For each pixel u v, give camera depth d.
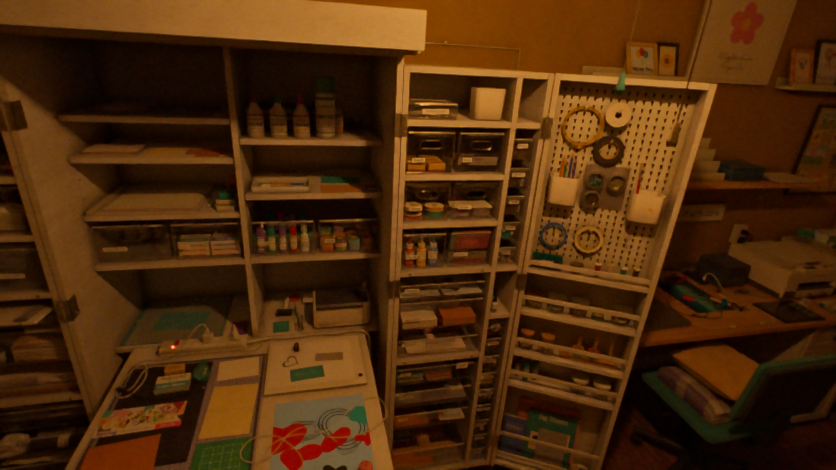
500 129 1.499
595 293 1.716
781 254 2.382
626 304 1.696
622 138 1.476
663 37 2.022
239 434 1.281
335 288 2.108
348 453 1.245
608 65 2.015
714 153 2.245
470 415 1.906
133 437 1.249
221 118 1.400
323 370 1.544
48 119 1.252
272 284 2.030
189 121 1.378
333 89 1.475
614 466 2.156
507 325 1.751
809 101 2.353
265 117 1.575
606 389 1.751
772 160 2.453
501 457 2.047
